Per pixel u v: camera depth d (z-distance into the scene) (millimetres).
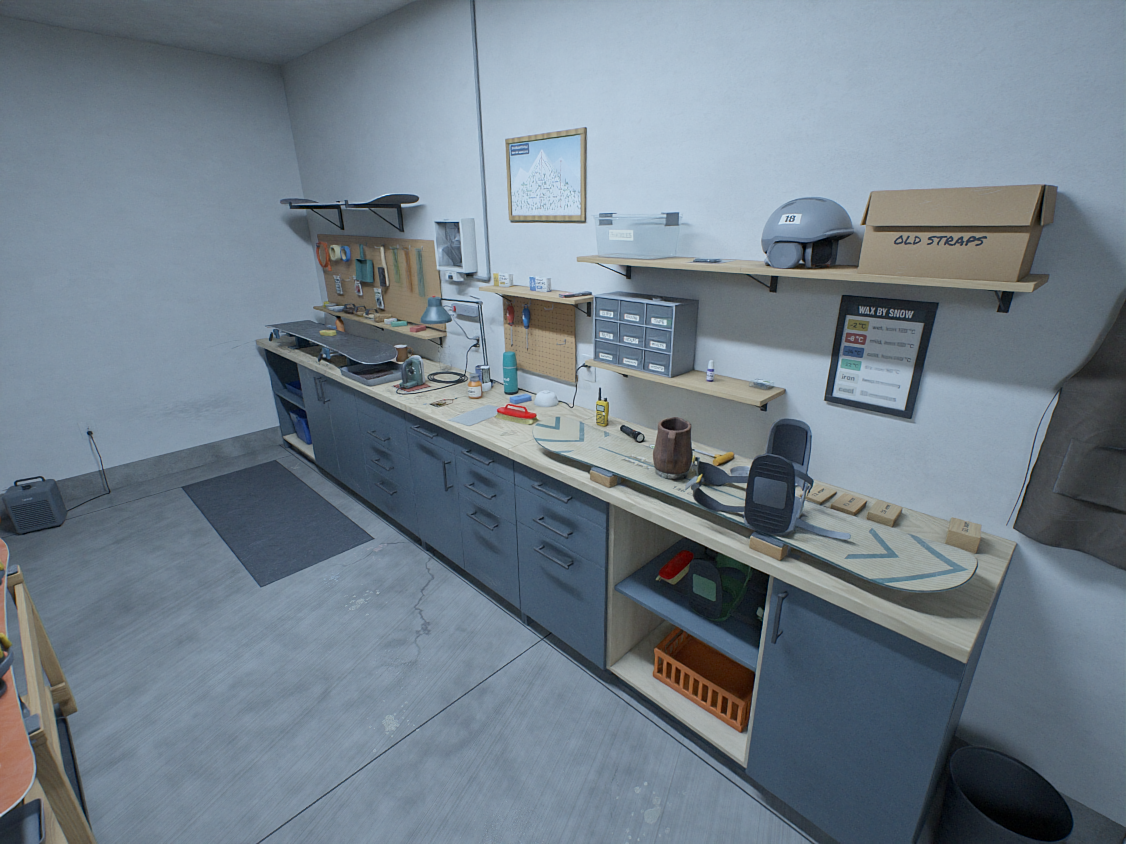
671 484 1783
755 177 1810
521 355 2860
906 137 1503
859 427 1783
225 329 4103
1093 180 1284
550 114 2343
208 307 3994
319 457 3911
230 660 2376
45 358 3463
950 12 1381
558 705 2136
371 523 3398
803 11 1598
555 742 1990
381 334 3949
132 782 1882
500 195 2691
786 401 1933
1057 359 1406
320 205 3783
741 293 1946
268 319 4291
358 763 1926
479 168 2748
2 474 3460
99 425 3727
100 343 3627
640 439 2246
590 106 2190
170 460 4062
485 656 2373
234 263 4041
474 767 1905
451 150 2865
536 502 2202
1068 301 1364
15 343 3356
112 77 3372
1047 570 1536
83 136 3345
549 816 1751
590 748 1966
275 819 1757
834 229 1512
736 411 2083
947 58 1405
